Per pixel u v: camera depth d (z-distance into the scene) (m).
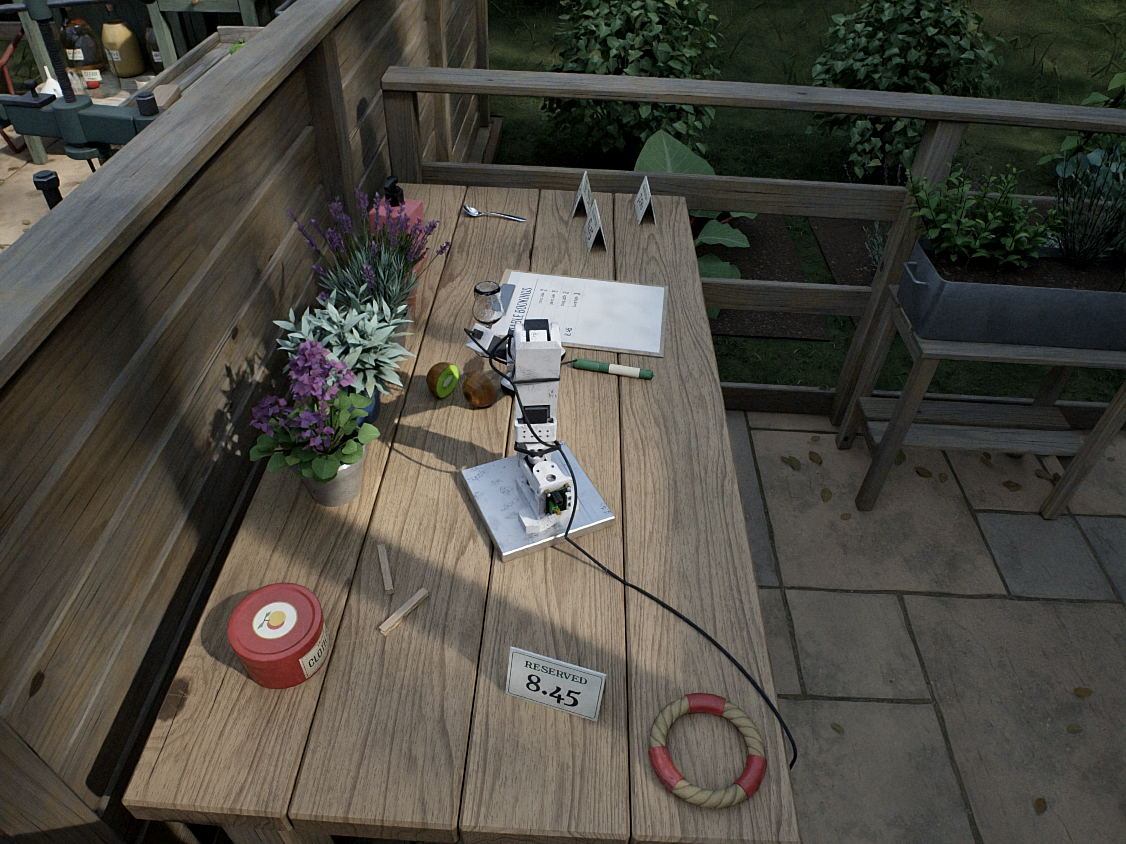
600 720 0.819
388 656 0.867
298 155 1.462
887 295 2.065
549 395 0.939
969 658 1.789
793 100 1.719
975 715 1.681
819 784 1.559
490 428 1.157
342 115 1.557
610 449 1.132
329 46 1.448
